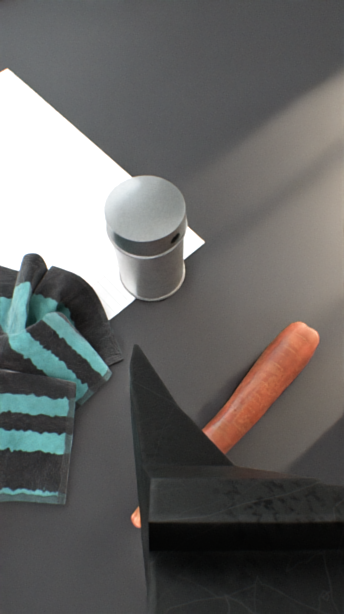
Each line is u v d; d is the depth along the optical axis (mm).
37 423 270
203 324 309
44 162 372
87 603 240
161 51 432
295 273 325
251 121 390
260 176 364
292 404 285
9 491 259
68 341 277
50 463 269
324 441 275
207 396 288
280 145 378
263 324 309
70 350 278
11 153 377
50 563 248
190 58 427
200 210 350
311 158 372
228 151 375
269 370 269
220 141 380
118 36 442
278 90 407
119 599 241
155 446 77
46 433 271
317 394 288
